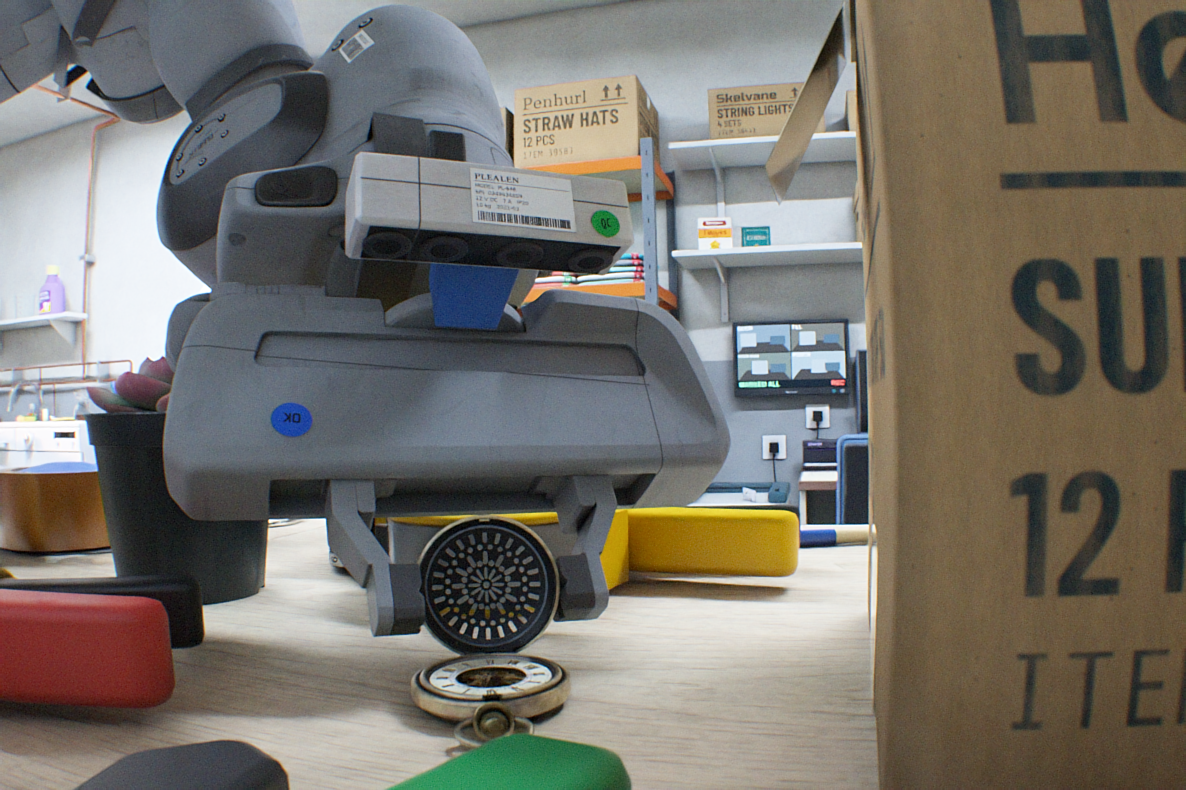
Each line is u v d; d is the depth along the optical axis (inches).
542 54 127.37
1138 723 5.22
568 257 10.64
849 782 6.86
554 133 109.20
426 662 10.87
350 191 9.73
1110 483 5.31
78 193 154.62
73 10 21.57
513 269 10.91
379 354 11.15
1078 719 5.36
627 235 10.53
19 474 17.47
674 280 121.75
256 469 9.45
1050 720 5.43
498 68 129.33
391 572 9.59
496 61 129.43
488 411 11.07
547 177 10.32
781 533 14.56
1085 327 5.36
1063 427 5.42
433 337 11.57
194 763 5.30
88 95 141.94
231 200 11.06
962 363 5.65
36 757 6.87
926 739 5.71
